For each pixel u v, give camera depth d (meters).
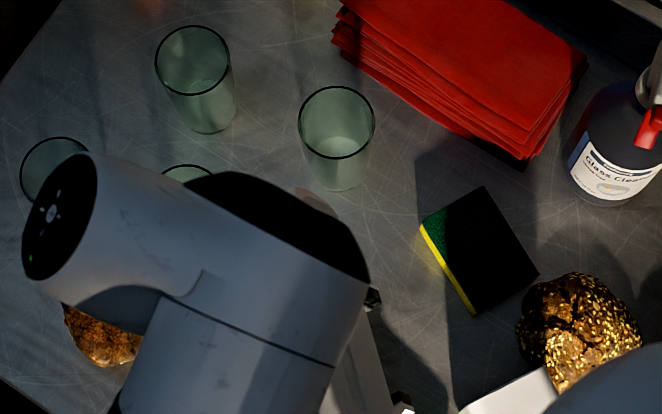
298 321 0.518
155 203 0.543
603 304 1.000
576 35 1.108
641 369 0.404
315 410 0.544
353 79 1.100
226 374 0.511
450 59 1.026
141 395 0.523
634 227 1.056
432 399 1.018
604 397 0.402
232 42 1.113
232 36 1.114
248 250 0.518
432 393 1.019
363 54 1.059
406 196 1.068
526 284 1.025
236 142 1.085
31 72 1.109
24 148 1.088
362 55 1.062
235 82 1.101
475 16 1.038
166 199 0.546
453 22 1.037
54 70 1.109
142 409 0.520
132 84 1.103
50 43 1.117
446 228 1.024
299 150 1.082
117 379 1.028
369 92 1.096
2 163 1.084
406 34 1.033
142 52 1.112
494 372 1.023
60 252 0.539
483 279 1.012
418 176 1.073
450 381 1.021
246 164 1.079
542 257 1.050
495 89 1.020
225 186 0.554
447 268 1.025
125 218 0.537
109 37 1.117
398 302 1.041
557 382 0.994
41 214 0.566
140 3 1.126
